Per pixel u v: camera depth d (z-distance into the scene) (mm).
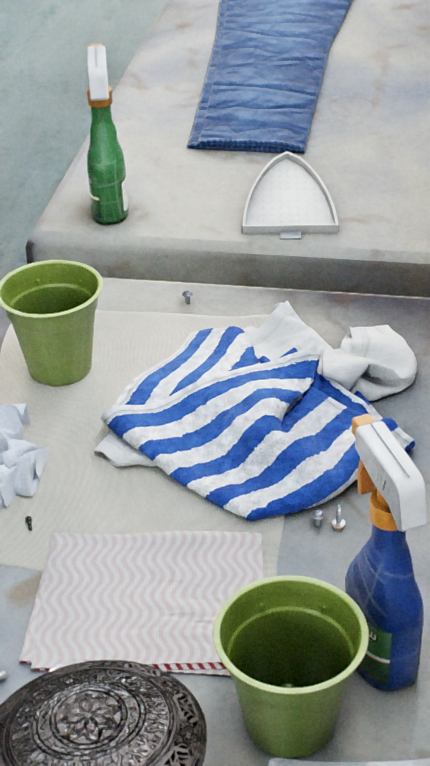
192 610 1095
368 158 1826
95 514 1208
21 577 1141
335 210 1674
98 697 918
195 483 1219
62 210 1723
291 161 1819
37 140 3906
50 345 1336
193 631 1075
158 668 1044
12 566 1152
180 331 1465
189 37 2252
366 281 1617
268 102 1976
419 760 902
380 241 1625
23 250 3340
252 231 1651
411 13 2317
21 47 4569
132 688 930
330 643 981
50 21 4784
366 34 2236
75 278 1391
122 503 1220
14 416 1295
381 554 961
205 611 1094
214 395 1293
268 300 1516
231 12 2327
